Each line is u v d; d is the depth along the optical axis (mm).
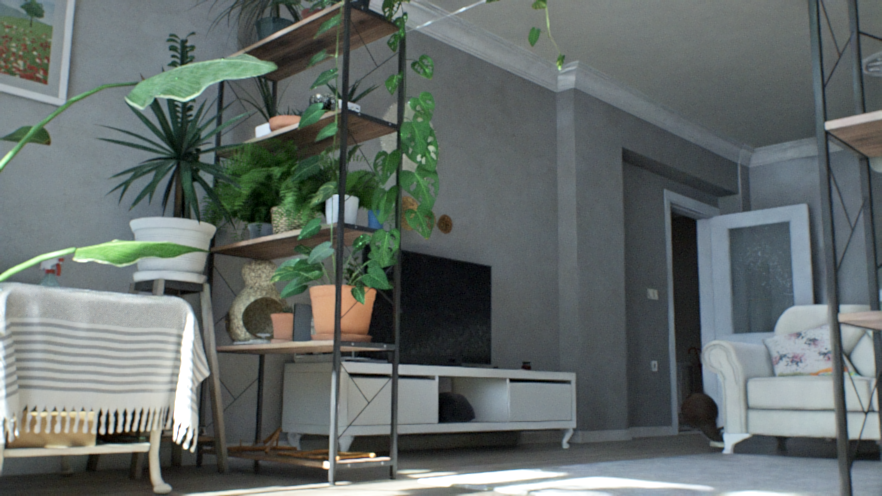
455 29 5420
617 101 6544
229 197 3307
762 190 8114
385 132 3388
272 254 3725
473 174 5480
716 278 7946
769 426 4697
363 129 3353
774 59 5951
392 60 5048
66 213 3372
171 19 3811
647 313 6987
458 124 5425
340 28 3438
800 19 5318
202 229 3375
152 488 2743
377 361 4074
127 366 2521
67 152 3401
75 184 3411
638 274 6950
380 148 4897
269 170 3353
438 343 4812
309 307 3267
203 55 3913
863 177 2100
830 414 4478
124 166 3572
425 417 4259
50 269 3022
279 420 4189
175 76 2613
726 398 4874
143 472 3268
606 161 6381
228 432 3974
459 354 4930
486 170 5581
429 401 4292
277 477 3147
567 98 6196
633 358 6752
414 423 4199
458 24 5387
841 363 1810
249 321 3755
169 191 3481
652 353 6976
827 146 1895
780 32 5511
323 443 4351
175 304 2658
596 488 2828
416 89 5174
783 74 6225
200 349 2682
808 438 6774
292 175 3233
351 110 3164
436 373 4346
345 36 3190
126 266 3530
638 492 2727
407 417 4169
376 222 3245
